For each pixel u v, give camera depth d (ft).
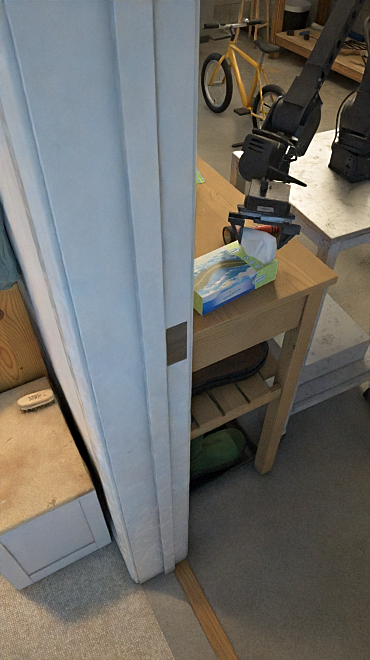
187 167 1.589
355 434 5.542
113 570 4.502
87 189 1.459
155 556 4.094
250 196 2.492
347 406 5.811
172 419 2.658
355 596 4.355
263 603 4.315
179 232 1.764
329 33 2.592
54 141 1.310
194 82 1.420
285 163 2.763
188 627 4.179
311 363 4.924
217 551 4.632
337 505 4.955
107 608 4.277
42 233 1.545
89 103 1.289
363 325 6.761
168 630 4.162
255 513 4.895
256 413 5.736
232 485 5.104
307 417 5.700
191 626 4.185
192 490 4.954
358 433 5.551
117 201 1.542
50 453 3.911
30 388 4.362
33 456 3.890
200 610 4.262
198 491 5.056
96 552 4.615
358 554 4.614
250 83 13.212
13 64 1.153
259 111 10.313
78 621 4.201
